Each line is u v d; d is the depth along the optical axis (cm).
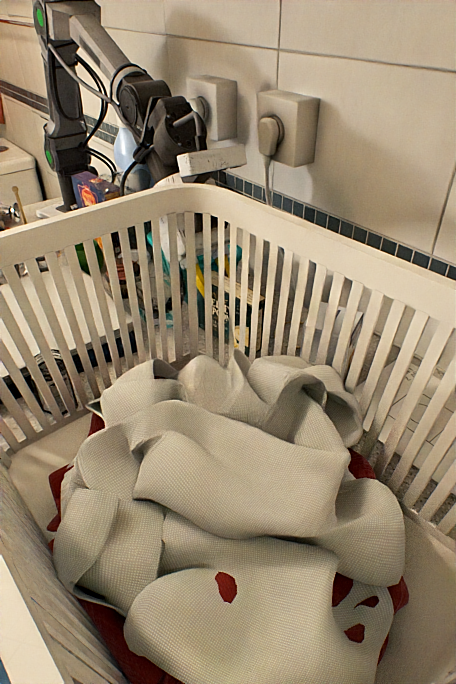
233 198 52.0
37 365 52.1
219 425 41.5
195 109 76.2
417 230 59.6
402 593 37.2
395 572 34.0
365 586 37.2
